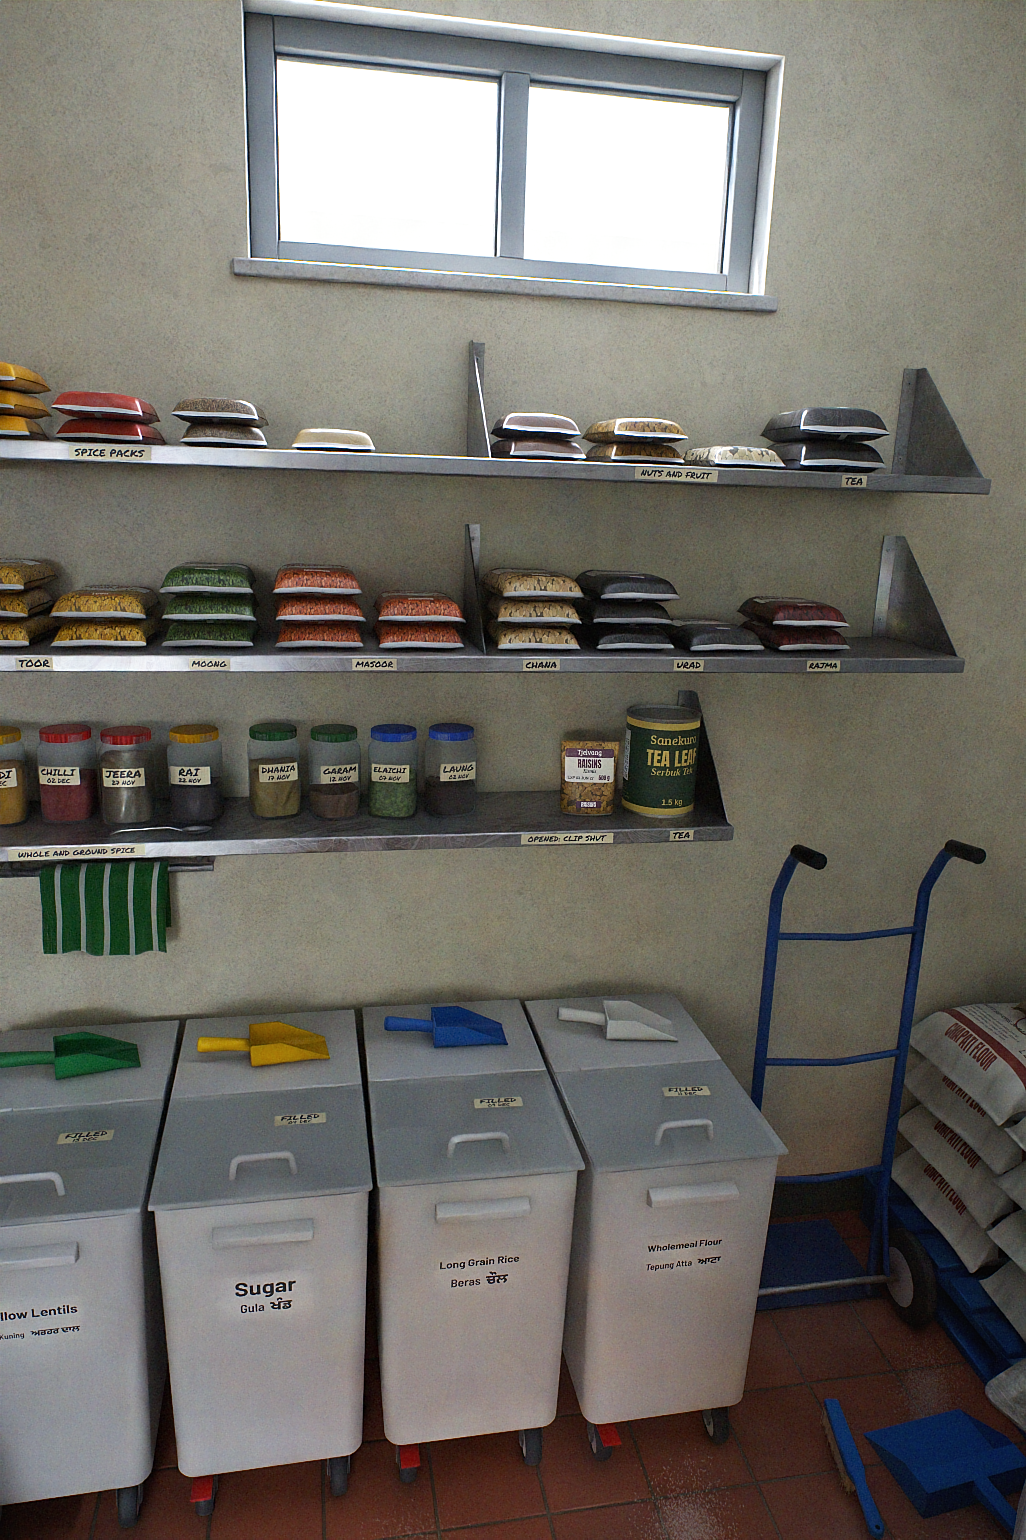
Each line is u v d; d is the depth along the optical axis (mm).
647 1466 2004
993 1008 2512
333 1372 1821
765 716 2339
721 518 2203
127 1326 1717
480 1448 2030
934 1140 2515
